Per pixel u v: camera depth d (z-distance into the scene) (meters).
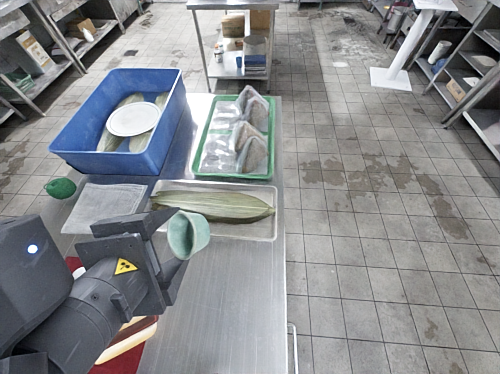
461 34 2.269
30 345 0.122
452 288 1.228
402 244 1.378
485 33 1.715
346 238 1.408
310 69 2.634
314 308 1.185
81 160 0.646
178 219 0.318
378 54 2.815
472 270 1.281
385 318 1.152
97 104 0.790
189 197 0.616
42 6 2.112
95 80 2.591
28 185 1.709
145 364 0.438
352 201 1.566
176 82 0.797
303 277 1.278
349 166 1.753
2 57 2.280
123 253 0.205
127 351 0.450
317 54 2.849
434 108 2.156
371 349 1.079
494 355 1.056
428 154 1.809
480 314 1.154
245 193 0.668
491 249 1.349
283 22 3.490
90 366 0.146
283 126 2.048
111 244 0.203
